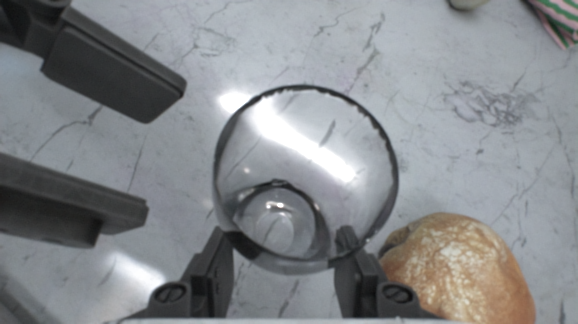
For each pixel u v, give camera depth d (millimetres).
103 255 200
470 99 284
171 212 216
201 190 224
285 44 284
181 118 244
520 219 243
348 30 300
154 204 216
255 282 204
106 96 104
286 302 201
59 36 81
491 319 153
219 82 261
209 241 114
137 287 195
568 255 235
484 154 262
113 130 234
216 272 99
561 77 309
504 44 318
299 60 279
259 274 206
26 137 224
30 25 81
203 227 214
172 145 235
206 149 236
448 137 265
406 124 265
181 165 229
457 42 311
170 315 78
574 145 277
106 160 225
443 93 283
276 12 299
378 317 78
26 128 227
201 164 231
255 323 57
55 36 84
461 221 187
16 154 219
